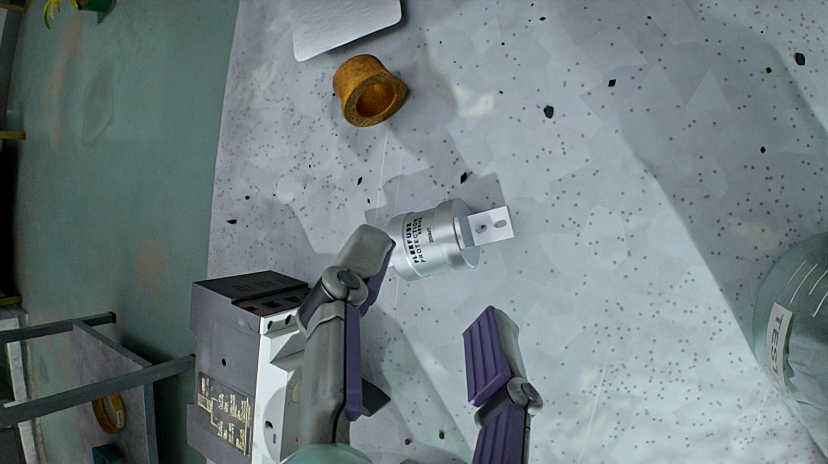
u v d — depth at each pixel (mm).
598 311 180
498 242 196
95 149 1878
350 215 226
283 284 228
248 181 254
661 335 170
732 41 150
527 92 187
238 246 261
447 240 175
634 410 175
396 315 219
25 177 2301
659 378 170
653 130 167
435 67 203
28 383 2411
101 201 1865
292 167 240
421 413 216
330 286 104
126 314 1819
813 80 138
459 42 198
